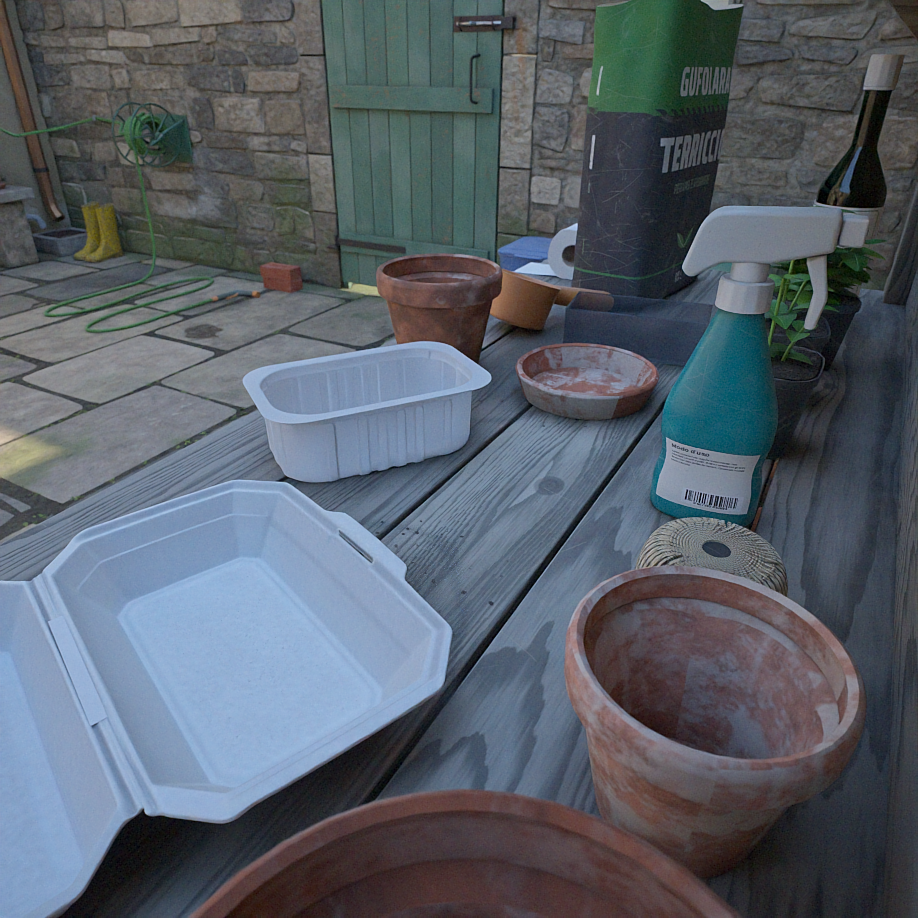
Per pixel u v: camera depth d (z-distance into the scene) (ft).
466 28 10.248
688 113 2.837
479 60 10.363
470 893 0.600
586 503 1.747
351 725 0.996
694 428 1.555
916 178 8.432
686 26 2.621
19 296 12.940
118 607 1.375
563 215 10.750
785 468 1.898
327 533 1.407
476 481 1.831
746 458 1.546
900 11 2.824
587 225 3.043
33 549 1.566
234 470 1.875
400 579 1.262
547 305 2.771
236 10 12.013
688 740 1.102
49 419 8.464
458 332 2.318
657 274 3.102
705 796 0.764
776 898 0.915
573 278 3.210
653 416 2.194
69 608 1.216
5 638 1.266
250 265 14.396
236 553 1.526
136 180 14.966
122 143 14.728
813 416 2.181
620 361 2.412
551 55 9.845
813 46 8.369
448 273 2.564
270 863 0.533
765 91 8.776
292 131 12.508
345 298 12.921
